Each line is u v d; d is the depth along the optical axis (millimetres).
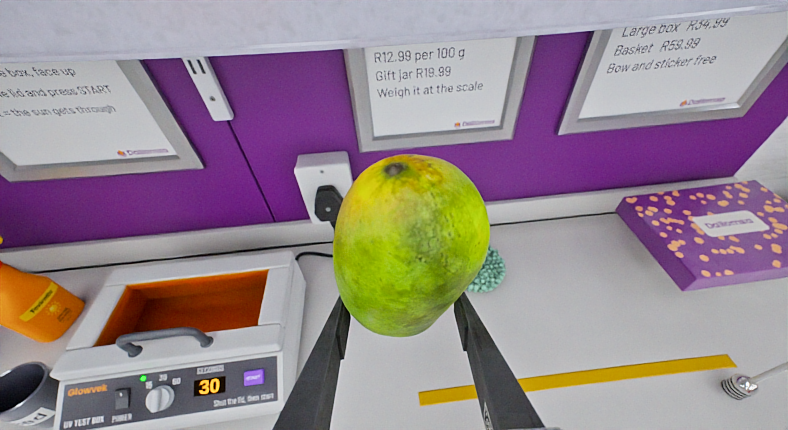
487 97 470
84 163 471
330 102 454
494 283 547
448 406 444
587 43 436
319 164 486
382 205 118
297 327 495
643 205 562
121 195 525
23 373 434
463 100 469
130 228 576
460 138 505
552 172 595
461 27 164
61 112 423
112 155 470
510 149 547
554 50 439
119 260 612
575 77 468
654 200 569
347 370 478
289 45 159
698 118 532
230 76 416
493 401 133
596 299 546
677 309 532
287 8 152
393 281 131
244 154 503
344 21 157
